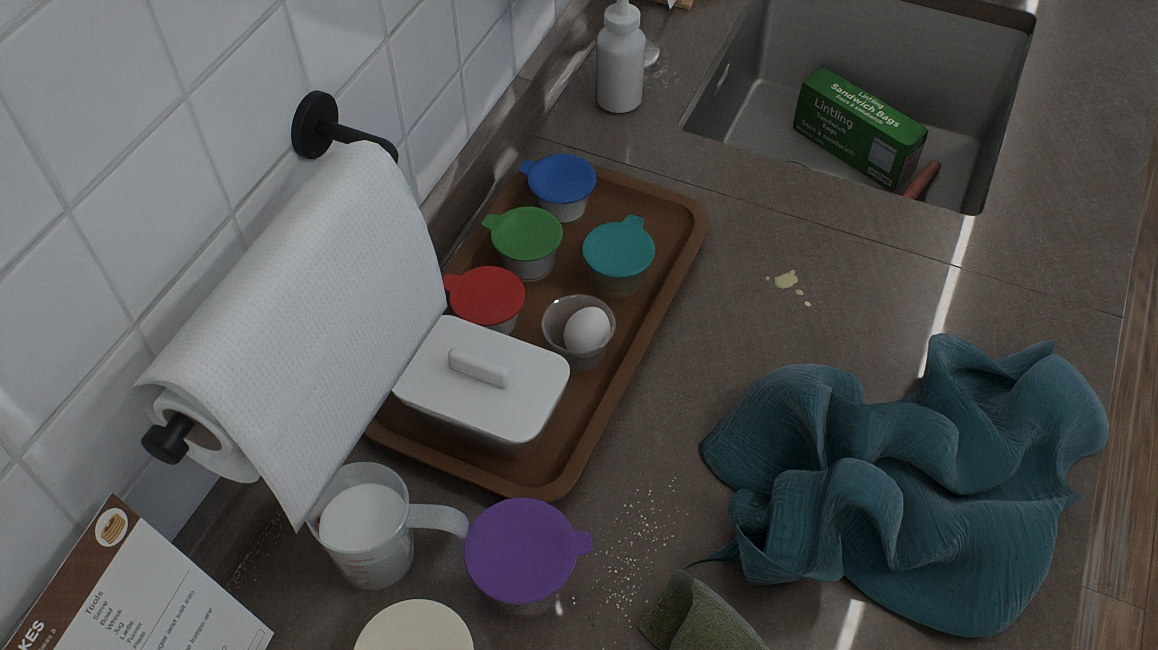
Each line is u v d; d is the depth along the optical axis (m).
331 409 0.701
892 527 0.813
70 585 0.646
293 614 0.835
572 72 1.227
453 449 0.922
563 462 0.910
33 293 0.573
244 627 0.787
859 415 0.861
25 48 0.514
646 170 1.144
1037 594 0.847
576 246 1.069
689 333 1.007
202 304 0.657
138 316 0.663
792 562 0.828
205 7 0.626
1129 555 1.844
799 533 0.835
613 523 0.885
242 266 0.659
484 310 0.959
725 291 1.039
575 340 0.950
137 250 0.642
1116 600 1.793
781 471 0.897
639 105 1.208
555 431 0.934
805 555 0.830
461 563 0.862
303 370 0.662
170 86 0.620
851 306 1.028
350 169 0.692
